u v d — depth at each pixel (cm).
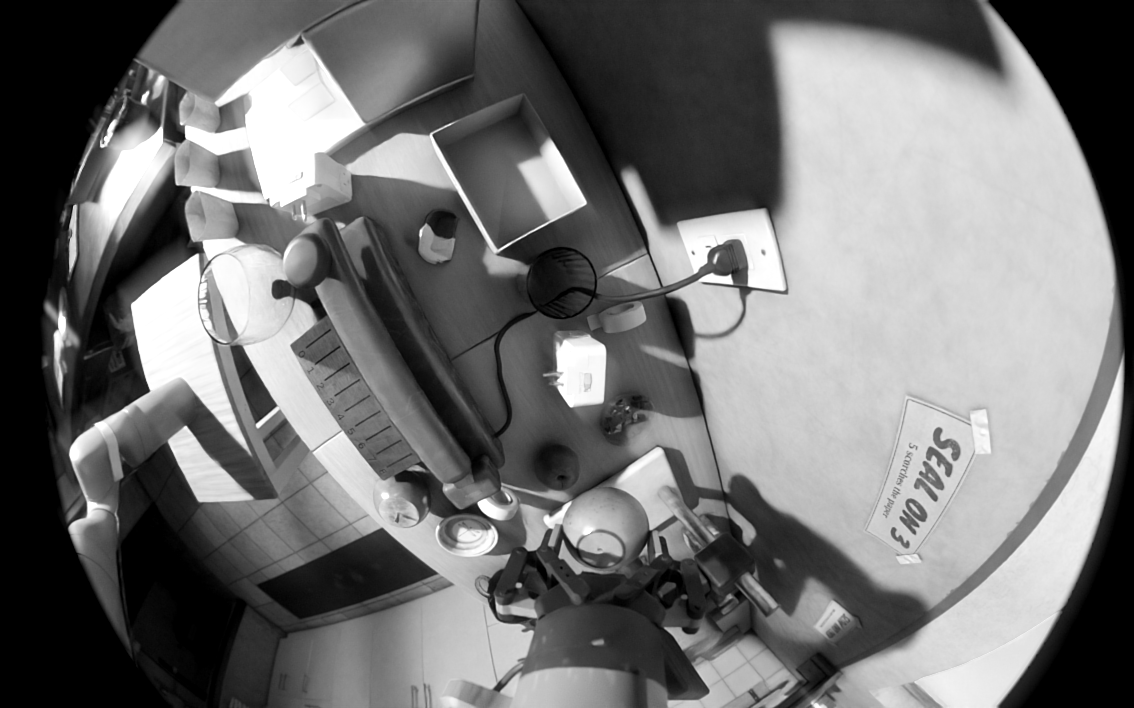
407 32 12.9
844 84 8.3
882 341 15.4
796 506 35.1
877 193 10.9
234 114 14.1
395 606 138.4
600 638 10.6
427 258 29.2
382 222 28.7
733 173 20.6
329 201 23.6
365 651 100.4
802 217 17.3
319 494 108.6
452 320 34.4
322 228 18.4
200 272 23.3
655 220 34.7
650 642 11.3
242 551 93.0
